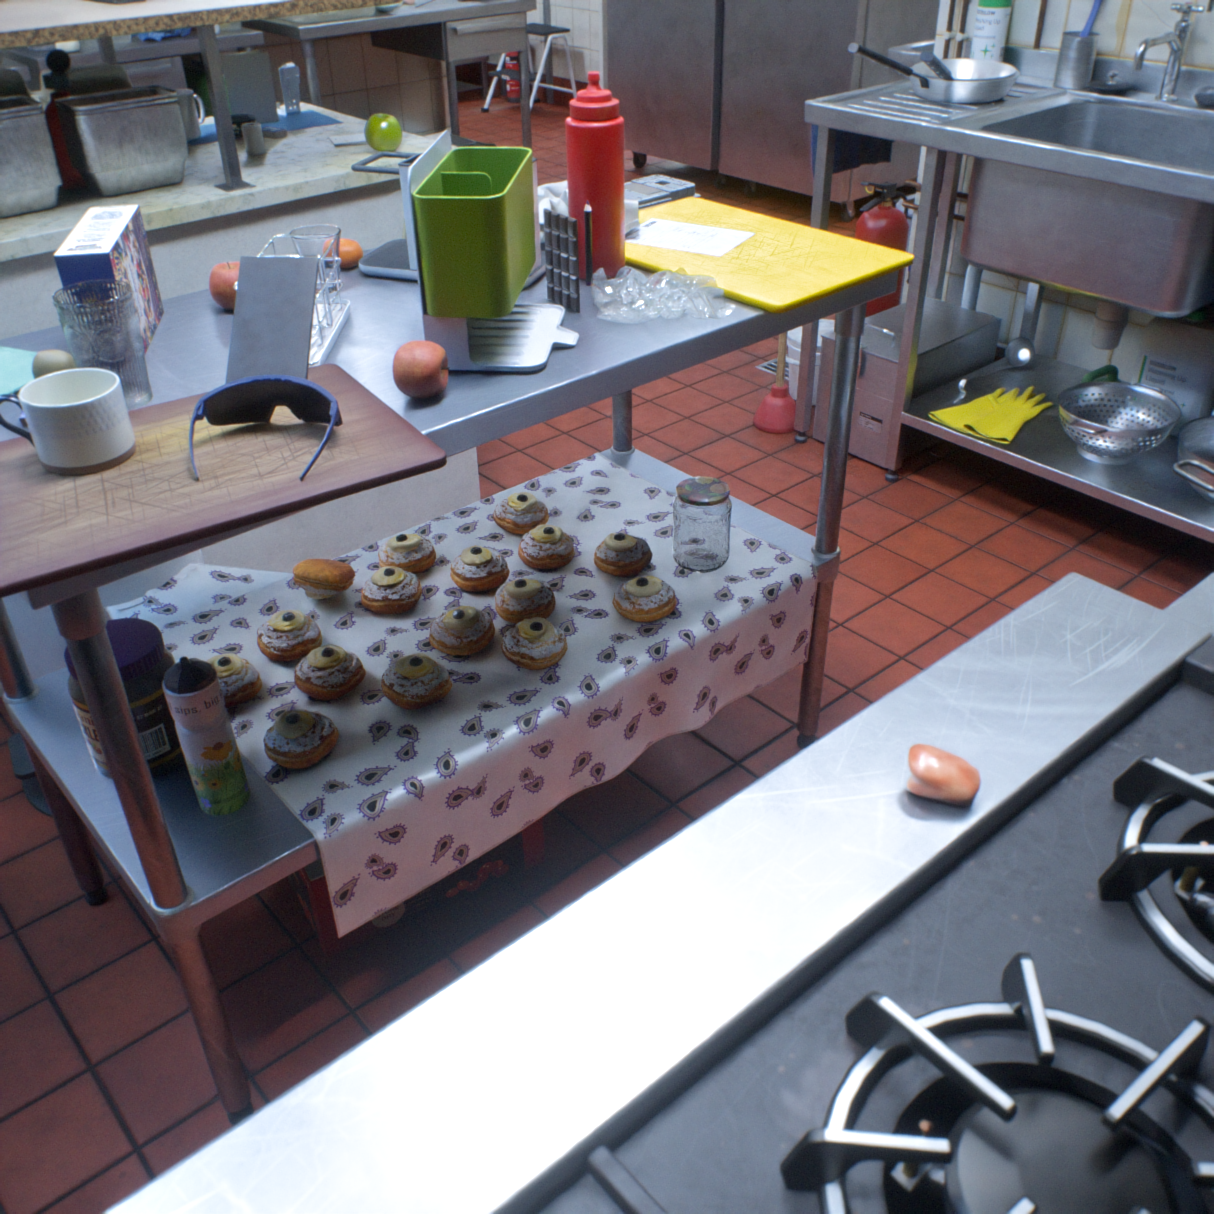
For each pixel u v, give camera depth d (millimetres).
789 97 4765
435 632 1712
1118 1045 612
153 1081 1615
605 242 1603
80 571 1010
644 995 629
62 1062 1642
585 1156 566
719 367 3677
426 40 4342
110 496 1106
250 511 1077
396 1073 593
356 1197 539
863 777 769
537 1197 550
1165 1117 587
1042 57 2908
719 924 669
